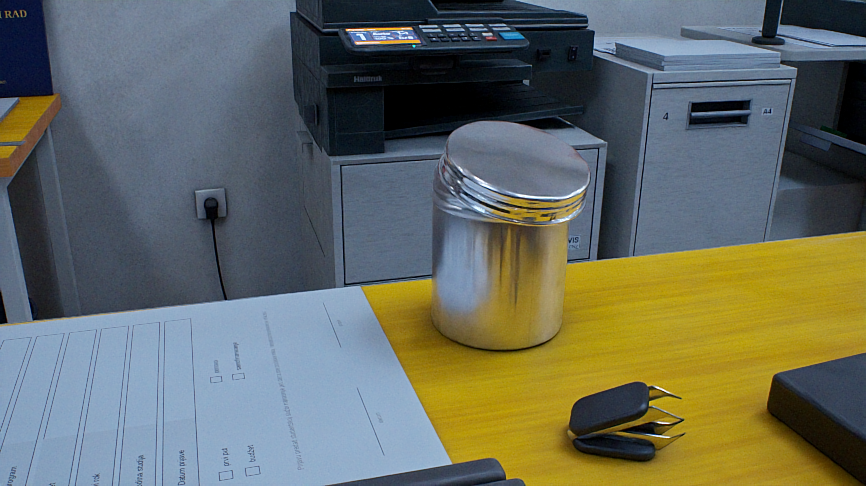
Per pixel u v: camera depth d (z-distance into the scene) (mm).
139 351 461
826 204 2156
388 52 1444
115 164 2134
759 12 2509
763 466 370
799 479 361
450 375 445
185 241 2266
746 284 562
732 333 493
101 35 2007
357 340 477
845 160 2242
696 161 1747
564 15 1692
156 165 2165
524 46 1514
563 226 459
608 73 1795
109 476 355
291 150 2255
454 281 464
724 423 403
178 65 2086
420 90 2059
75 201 2139
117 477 355
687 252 617
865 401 378
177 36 2059
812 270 587
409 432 391
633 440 379
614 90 1776
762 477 362
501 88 2077
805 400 384
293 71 2055
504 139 468
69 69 2015
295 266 2388
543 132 485
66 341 471
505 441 388
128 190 2169
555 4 2313
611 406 378
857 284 564
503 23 1661
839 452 366
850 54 1905
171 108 2122
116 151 2122
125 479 354
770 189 1832
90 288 2238
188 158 2183
